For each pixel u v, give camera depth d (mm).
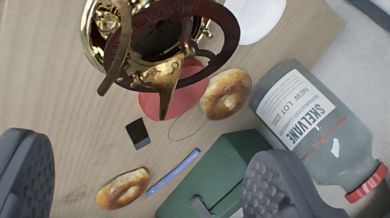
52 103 231
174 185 635
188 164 535
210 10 160
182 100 333
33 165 57
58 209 382
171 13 153
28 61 184
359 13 517
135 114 326
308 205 58
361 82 532
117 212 546
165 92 185
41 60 192
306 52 513
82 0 178
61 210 391
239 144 565
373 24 499
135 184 427
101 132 311
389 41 480
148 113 309
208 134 519
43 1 158
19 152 52
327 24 474
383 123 504
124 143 360
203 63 333
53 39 186
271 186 69
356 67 537
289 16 370
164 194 643
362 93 533
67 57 206
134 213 620
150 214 709
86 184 379
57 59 201
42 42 181
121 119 316
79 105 256
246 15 281
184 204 634
